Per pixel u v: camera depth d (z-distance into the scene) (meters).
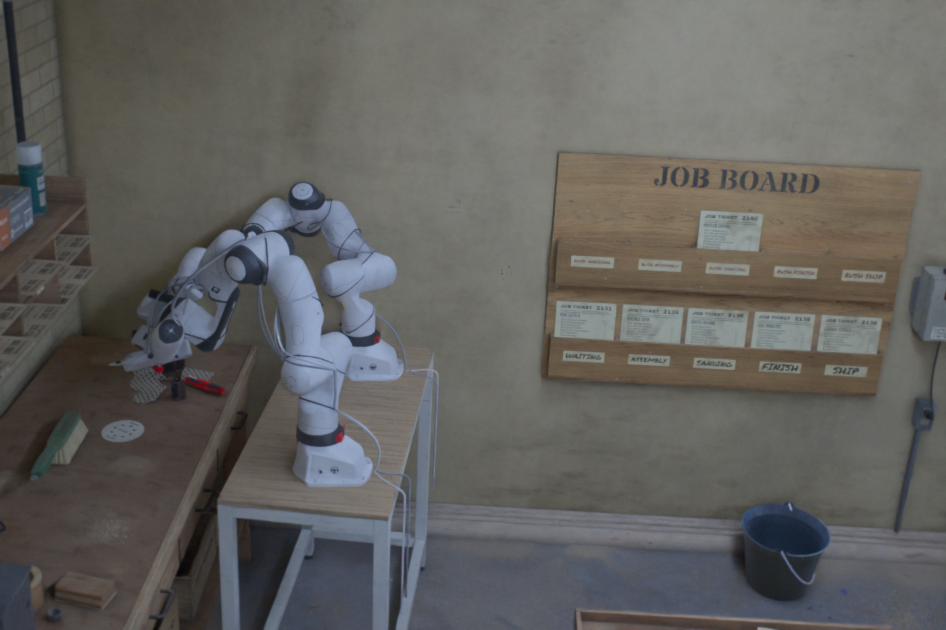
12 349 2.789
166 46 3.763
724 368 4.058
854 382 4.060
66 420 3.264
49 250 3.049
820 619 4.037
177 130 3.867
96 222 3.999
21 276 2.943
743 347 4.034
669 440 4.235
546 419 4.221
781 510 4.285
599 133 3.817
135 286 4.084
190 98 3.824
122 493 3.068
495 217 3.939
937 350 4.029
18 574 2.455
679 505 4.336
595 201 3.892
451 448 4.281
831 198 3.858
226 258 2.955
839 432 4.197
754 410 4.176
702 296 4.006
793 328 4.033
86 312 4.129
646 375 4.080
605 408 4.195
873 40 3.673
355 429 3.370
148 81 3.808
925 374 4.098
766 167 3.827
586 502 4.346
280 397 3.530
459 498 4.360
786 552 3.993
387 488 3.087
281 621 3.906
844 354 4.022
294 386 2.939
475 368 4.155
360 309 3.601
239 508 3.009
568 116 3.800
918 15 3.639
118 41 3.762
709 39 3.690
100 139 3.888
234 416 3.705
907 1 3.624
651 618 2.817
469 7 3.681
